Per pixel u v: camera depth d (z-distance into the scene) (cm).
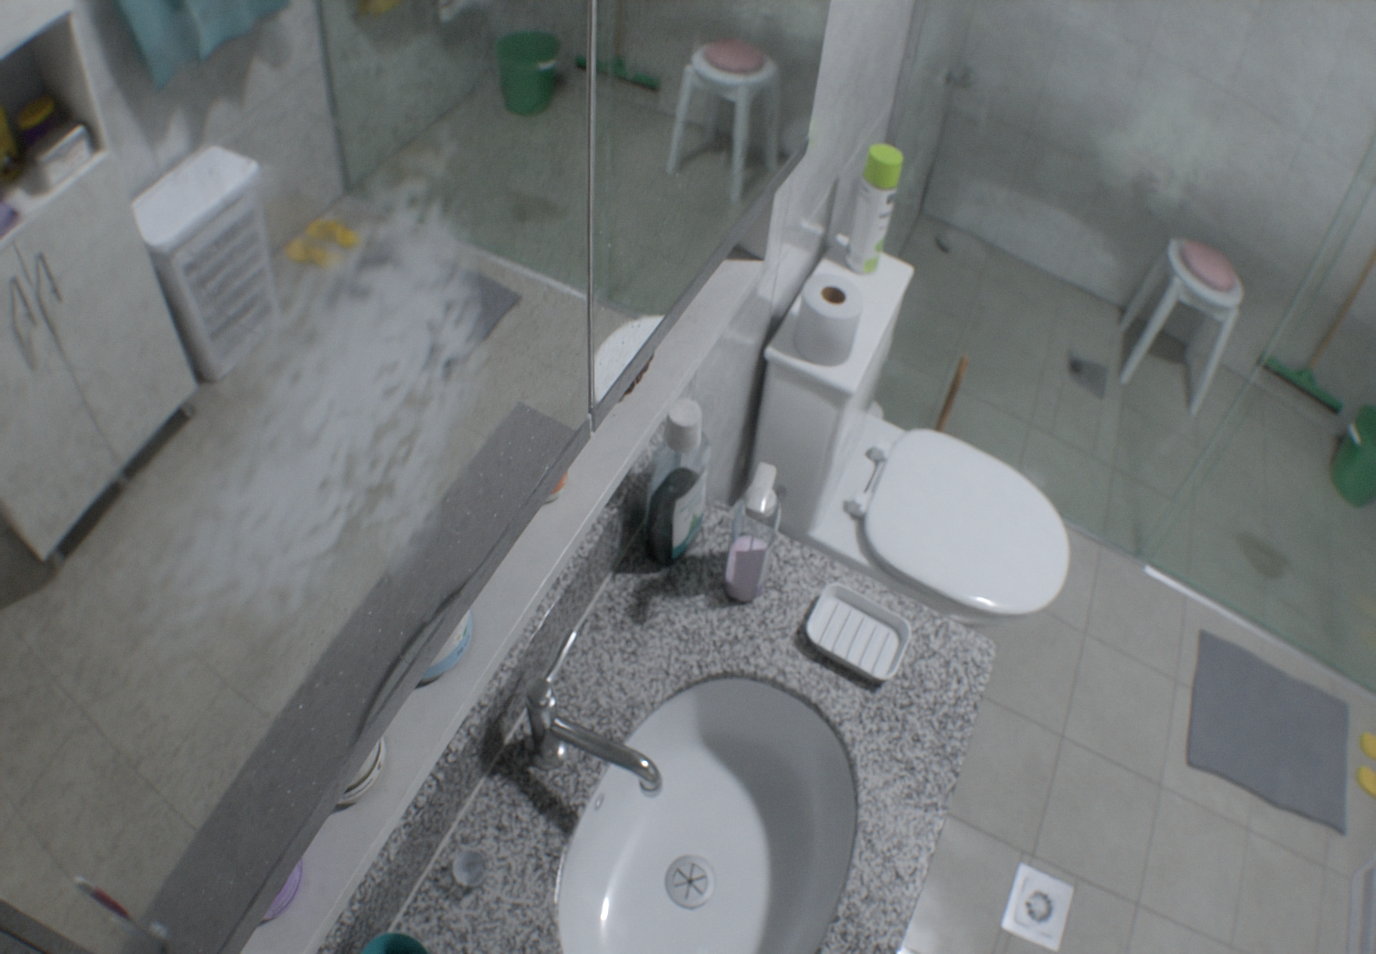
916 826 89.2
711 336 73.2
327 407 27.0
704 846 101.9
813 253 155.4
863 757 93.7
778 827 103.3
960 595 157.8
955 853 172.5
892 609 105.2
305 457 26.8
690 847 101.7
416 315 29.9
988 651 102.7
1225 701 196.7
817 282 137.6
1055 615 209.7
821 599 102.9
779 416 150.7
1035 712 193.3
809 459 153.9
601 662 98.0
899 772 92.9
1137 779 183.9
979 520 167.5
